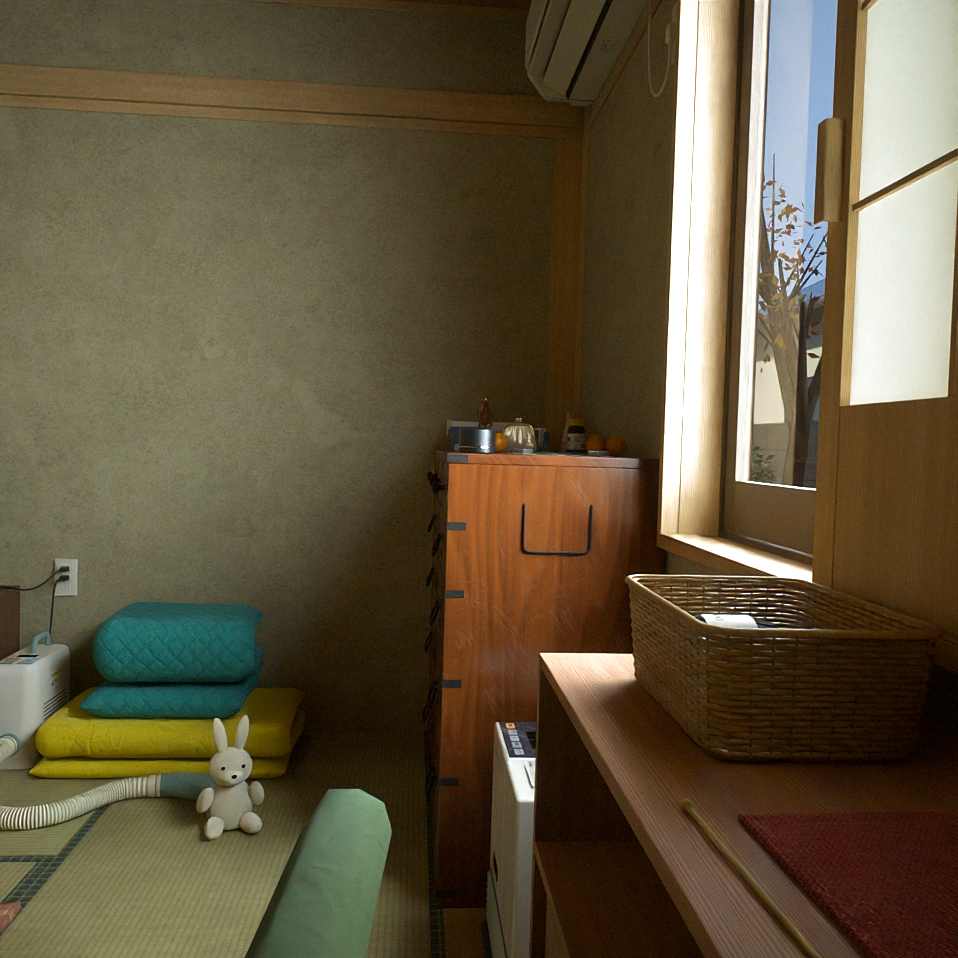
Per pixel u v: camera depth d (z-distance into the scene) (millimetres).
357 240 2774
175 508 2762
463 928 1693
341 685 2825
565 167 2810
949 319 812
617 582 1764
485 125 2784
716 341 1664
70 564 2735
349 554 2810
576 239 2822
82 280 2714
